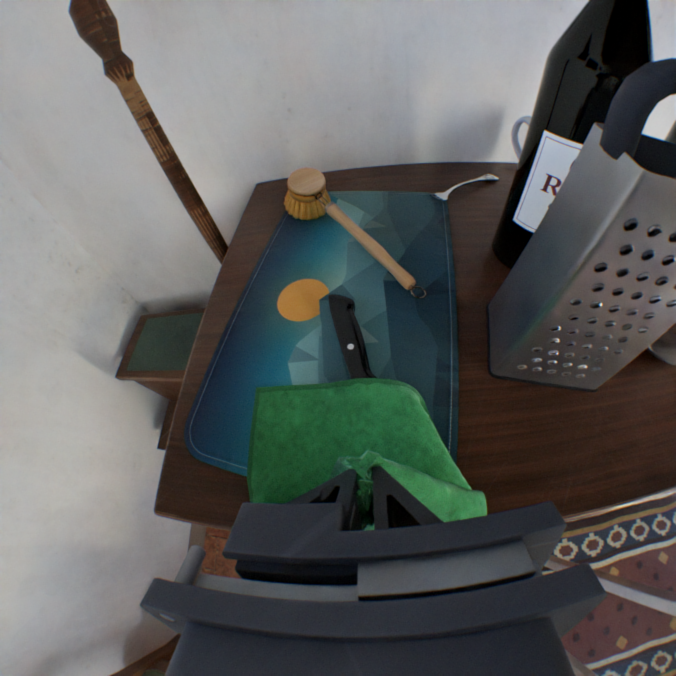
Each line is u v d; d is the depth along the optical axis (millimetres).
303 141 381
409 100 323
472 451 176
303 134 371
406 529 57
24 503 339
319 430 196
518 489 156
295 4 222
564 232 118
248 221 371
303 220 346
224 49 260
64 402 475
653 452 144
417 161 405
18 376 377
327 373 223
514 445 173
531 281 153
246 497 179
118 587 486
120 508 570
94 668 330
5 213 344
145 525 638
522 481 158
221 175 424
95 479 519
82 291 542
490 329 219
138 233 519
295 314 261
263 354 242
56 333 471
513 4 200
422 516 82
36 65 215
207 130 354
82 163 364
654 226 75
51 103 266
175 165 297
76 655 310
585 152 97
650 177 64
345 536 58
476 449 176
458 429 186
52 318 462
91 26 143
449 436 183
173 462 199
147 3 196
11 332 369
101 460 548
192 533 833
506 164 380
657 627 445
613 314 117
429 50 263
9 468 329
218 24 233
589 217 97
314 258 301
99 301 594
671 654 374
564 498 146
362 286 269
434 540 53
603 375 160
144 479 678
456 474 158
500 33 232
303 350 238
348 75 298
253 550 56
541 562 53
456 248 285
